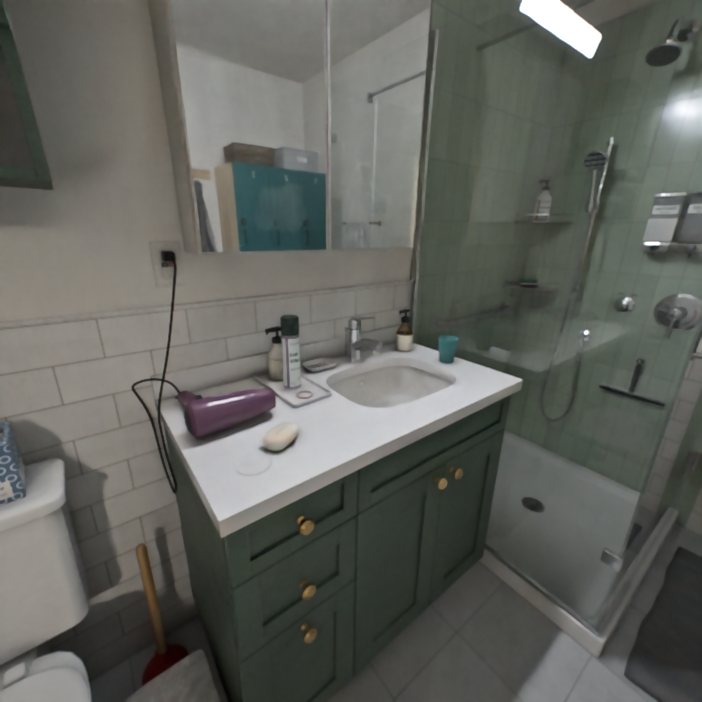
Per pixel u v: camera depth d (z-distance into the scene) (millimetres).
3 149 699
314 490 694
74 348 846
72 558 810
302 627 815
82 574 879
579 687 1097
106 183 809
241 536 642
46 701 688
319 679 932
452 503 1117
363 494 828
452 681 1101
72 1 710
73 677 726
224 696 1061
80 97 749
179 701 832
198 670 887
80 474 925
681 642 1220
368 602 966
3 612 745
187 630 1227
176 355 989
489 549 1440
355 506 822
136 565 1084
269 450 761
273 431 778
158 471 1047
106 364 894
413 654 1166
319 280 1219
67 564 798
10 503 719
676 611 1312
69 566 803
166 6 696
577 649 1193
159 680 869
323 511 771
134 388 947
